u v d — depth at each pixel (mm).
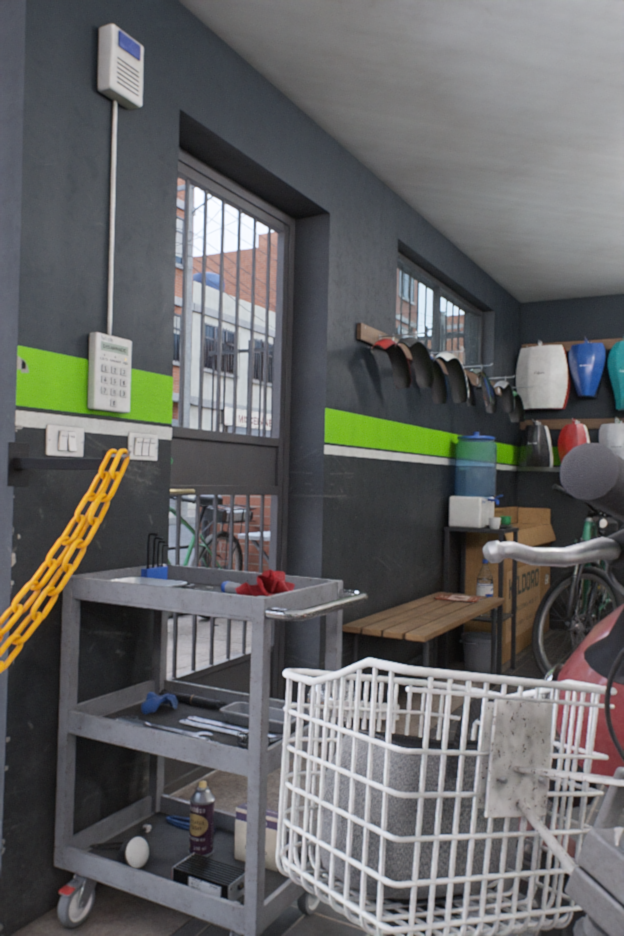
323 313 3069
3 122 1781
